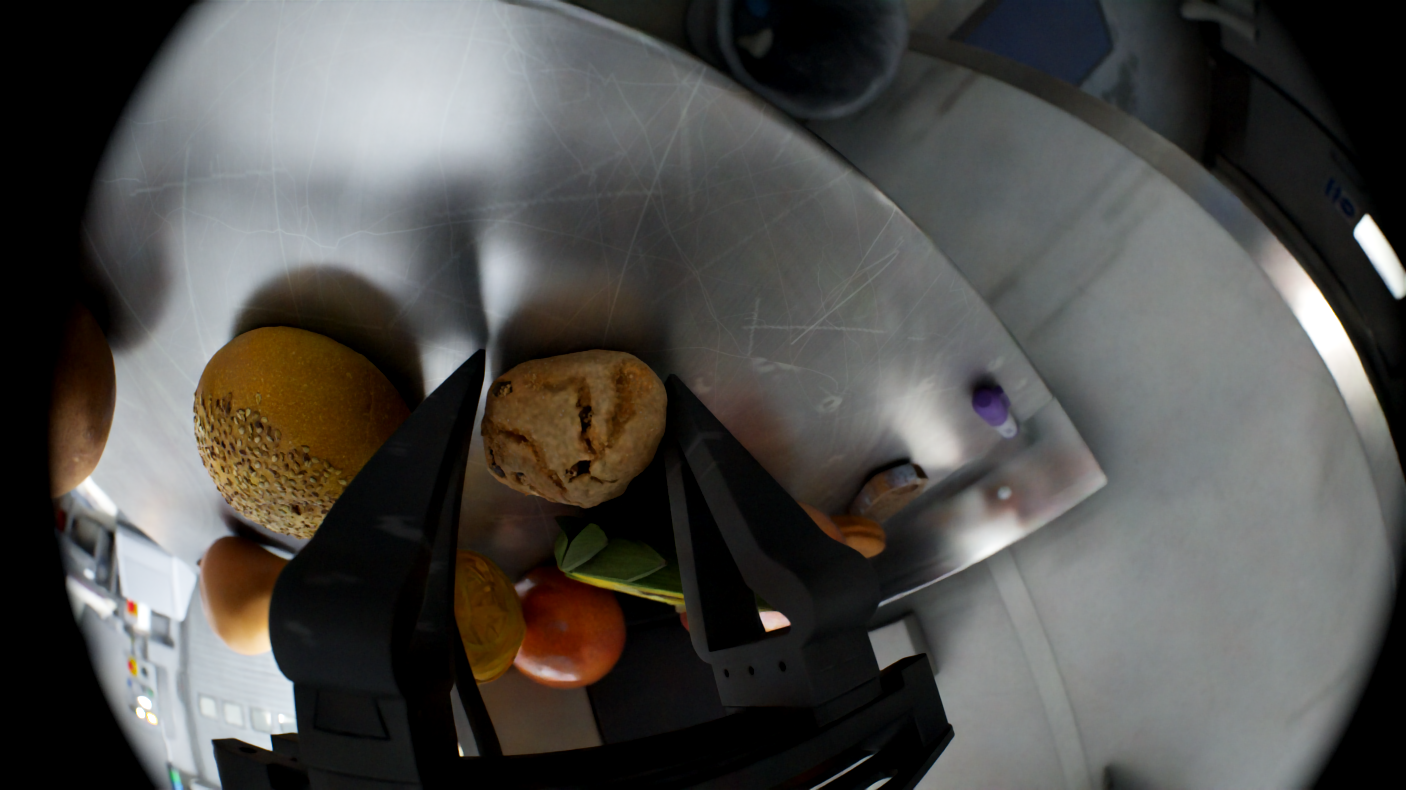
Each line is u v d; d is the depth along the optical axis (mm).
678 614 305
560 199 62
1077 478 277
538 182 58
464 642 128
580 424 81
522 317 81
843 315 117
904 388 173
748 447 172
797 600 65
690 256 84
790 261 93
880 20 369
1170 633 192
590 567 133
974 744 336
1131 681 211
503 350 87
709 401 134
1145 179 230
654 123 56
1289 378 105
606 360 88
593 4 437
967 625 396
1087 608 283
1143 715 180
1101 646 256
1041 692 294
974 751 332
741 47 586
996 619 368
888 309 121
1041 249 361
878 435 211
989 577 388
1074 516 318
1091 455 269
